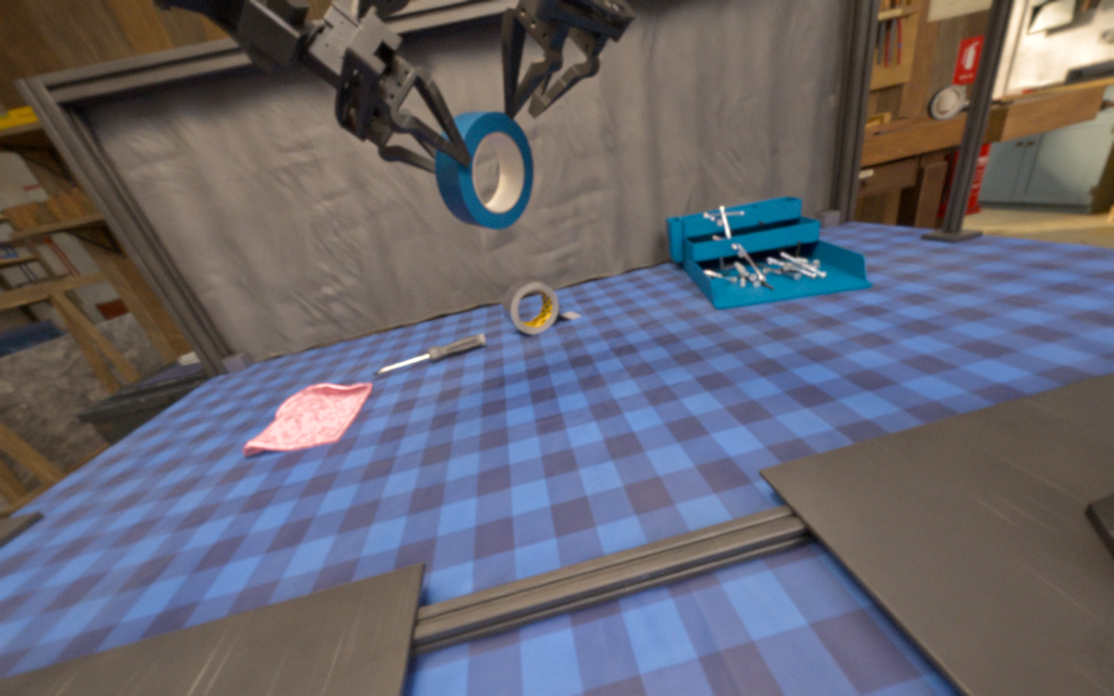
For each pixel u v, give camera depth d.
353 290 0.900
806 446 0.342
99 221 1.543
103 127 0.720
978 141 0.649
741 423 0.385
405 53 0.744
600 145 0.849
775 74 0.851
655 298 0.758
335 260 0.866
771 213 0.793
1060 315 0.439
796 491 0.273
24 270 3.341
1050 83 2.693
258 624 0.265
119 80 0.655
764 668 0.208
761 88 0.855
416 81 0.322
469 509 0.356
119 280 1.820
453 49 0.747
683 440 0.380
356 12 0.317
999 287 0.523
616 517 0.315
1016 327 0.435
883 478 0.268
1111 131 2.343
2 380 1.634
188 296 0.825
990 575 0.203
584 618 0.250
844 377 0.418
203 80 0.696
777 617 0.228
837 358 0.452
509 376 0.583
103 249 1.764
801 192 0.960
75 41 1.479
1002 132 1.433
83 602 0.350
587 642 0.237
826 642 0.213
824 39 0.831
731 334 0.559
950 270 0.601
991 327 0.445
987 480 0.251
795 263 0.727
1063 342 0.396
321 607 0.267
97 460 0.613
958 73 1.973
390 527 0.356
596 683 0.217
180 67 0.660
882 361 0.429
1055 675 0.165
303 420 0.550
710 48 0.815
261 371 0.851
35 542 0.448
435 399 0.565
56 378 1.825
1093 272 0.508
